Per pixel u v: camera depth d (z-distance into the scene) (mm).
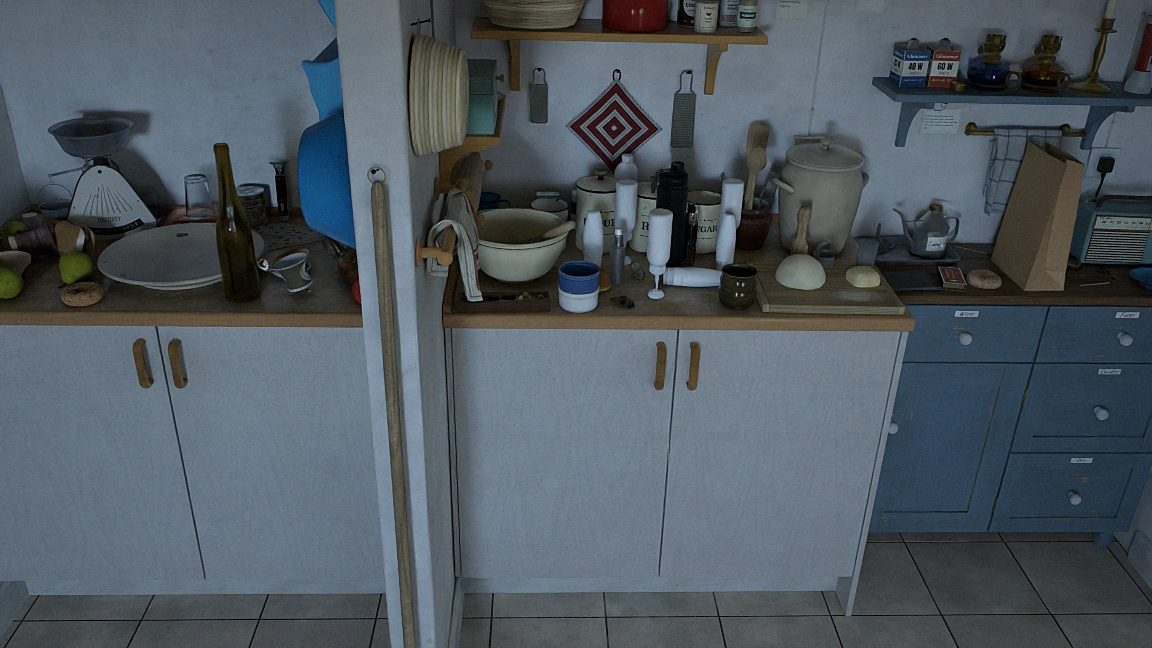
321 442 2287
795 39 2486
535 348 2194
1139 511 2815
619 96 2527
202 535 2399
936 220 2606
